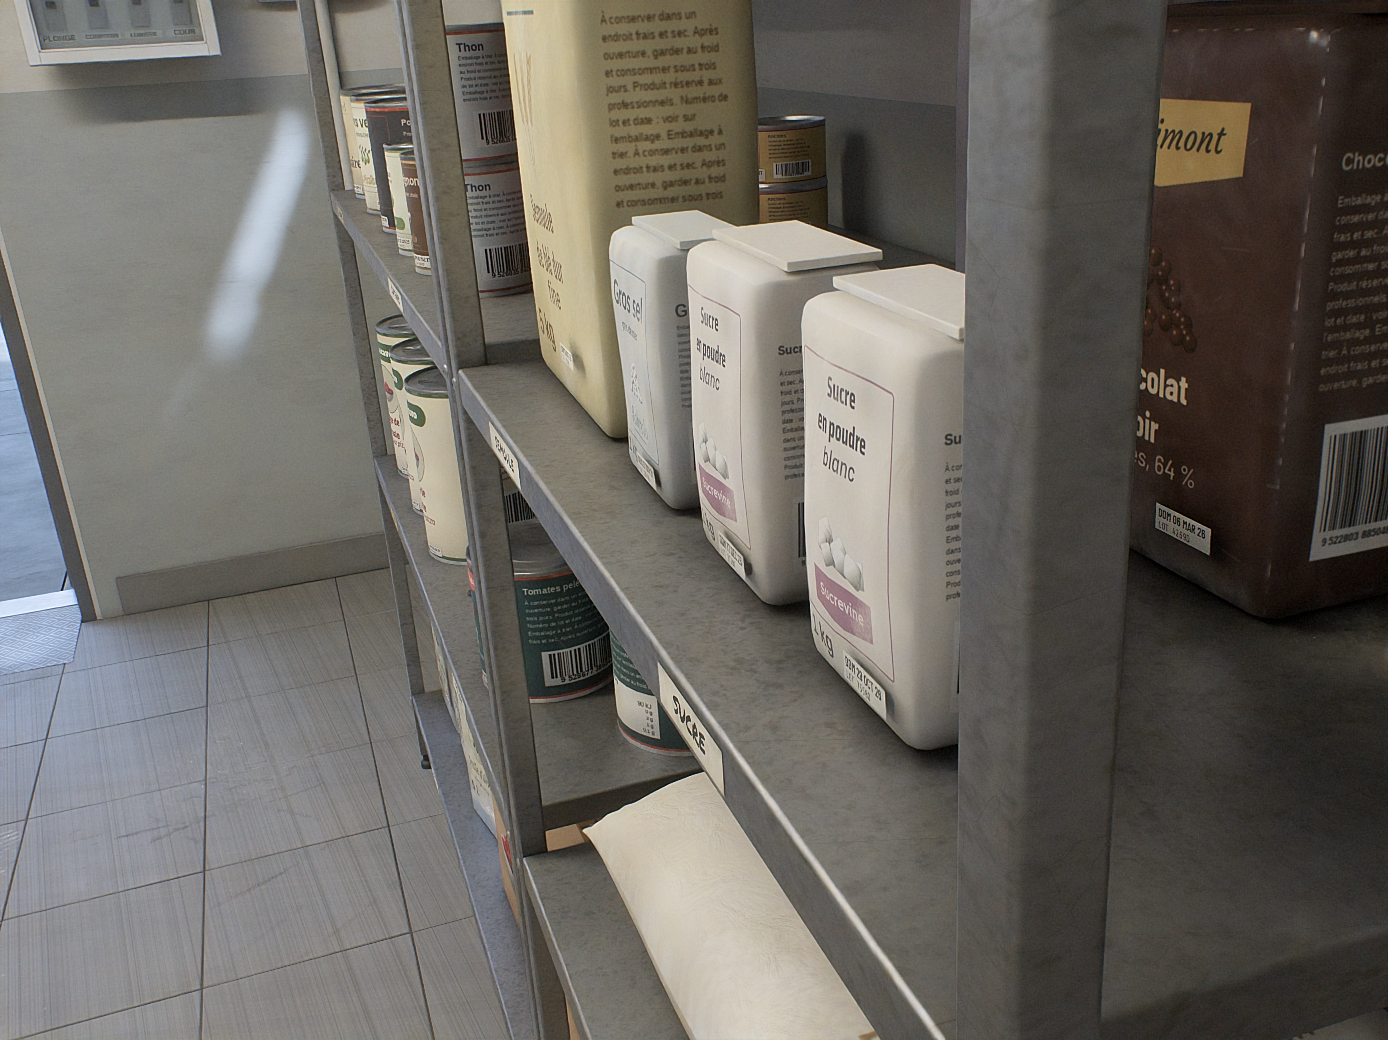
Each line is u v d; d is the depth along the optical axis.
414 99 0.956
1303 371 0.484
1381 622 0.522
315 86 2.009
